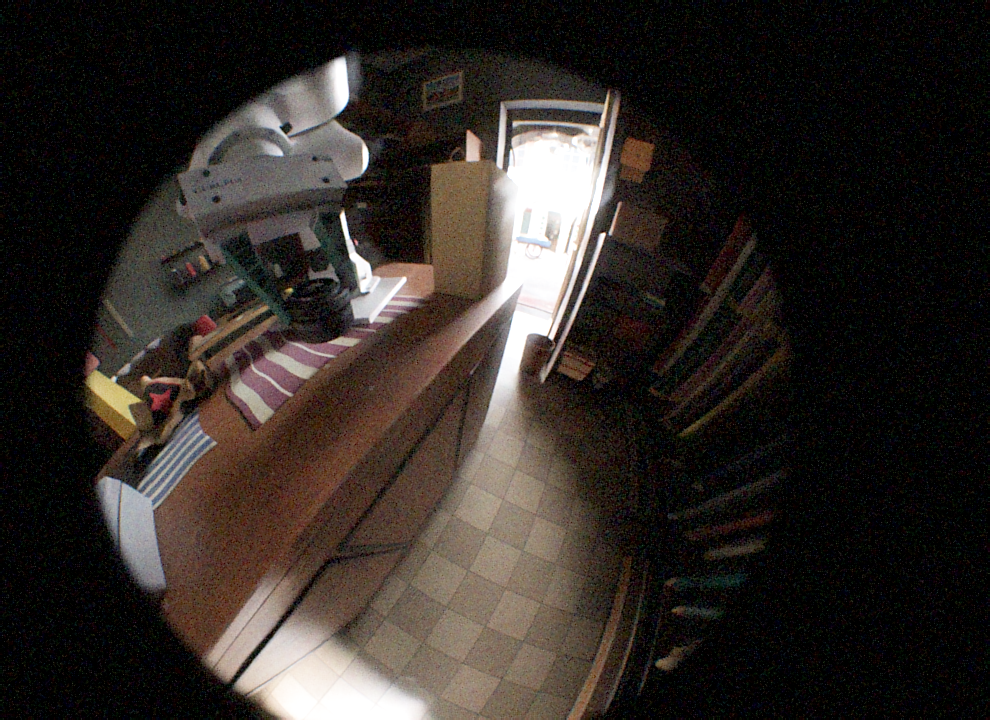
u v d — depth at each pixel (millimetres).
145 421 149
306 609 162
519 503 901
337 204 125
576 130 1102
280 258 1129
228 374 272
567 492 915
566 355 1265
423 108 797
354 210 1423
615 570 594
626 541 678
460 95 628
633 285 834
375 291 443
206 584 71
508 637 481
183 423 190
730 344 332
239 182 56
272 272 970
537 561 701
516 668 376
